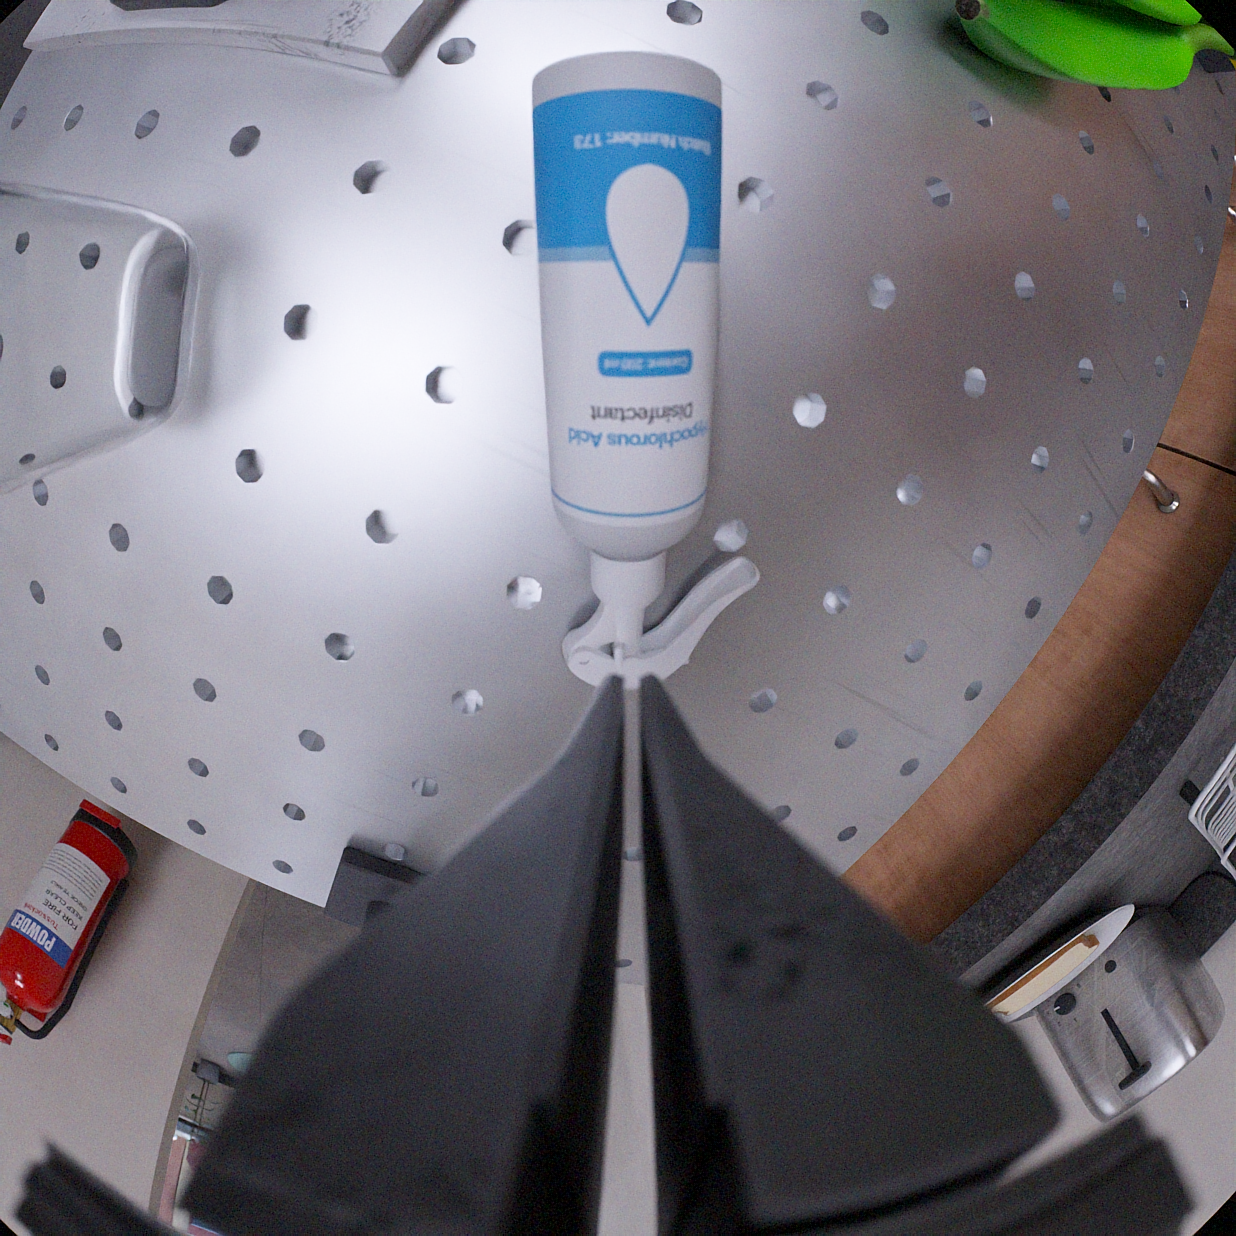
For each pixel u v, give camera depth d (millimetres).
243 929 1609
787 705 226
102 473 150
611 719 73
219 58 86
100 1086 379
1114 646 292
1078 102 102
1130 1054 225
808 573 198
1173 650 242
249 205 119
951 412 173
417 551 181
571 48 108
